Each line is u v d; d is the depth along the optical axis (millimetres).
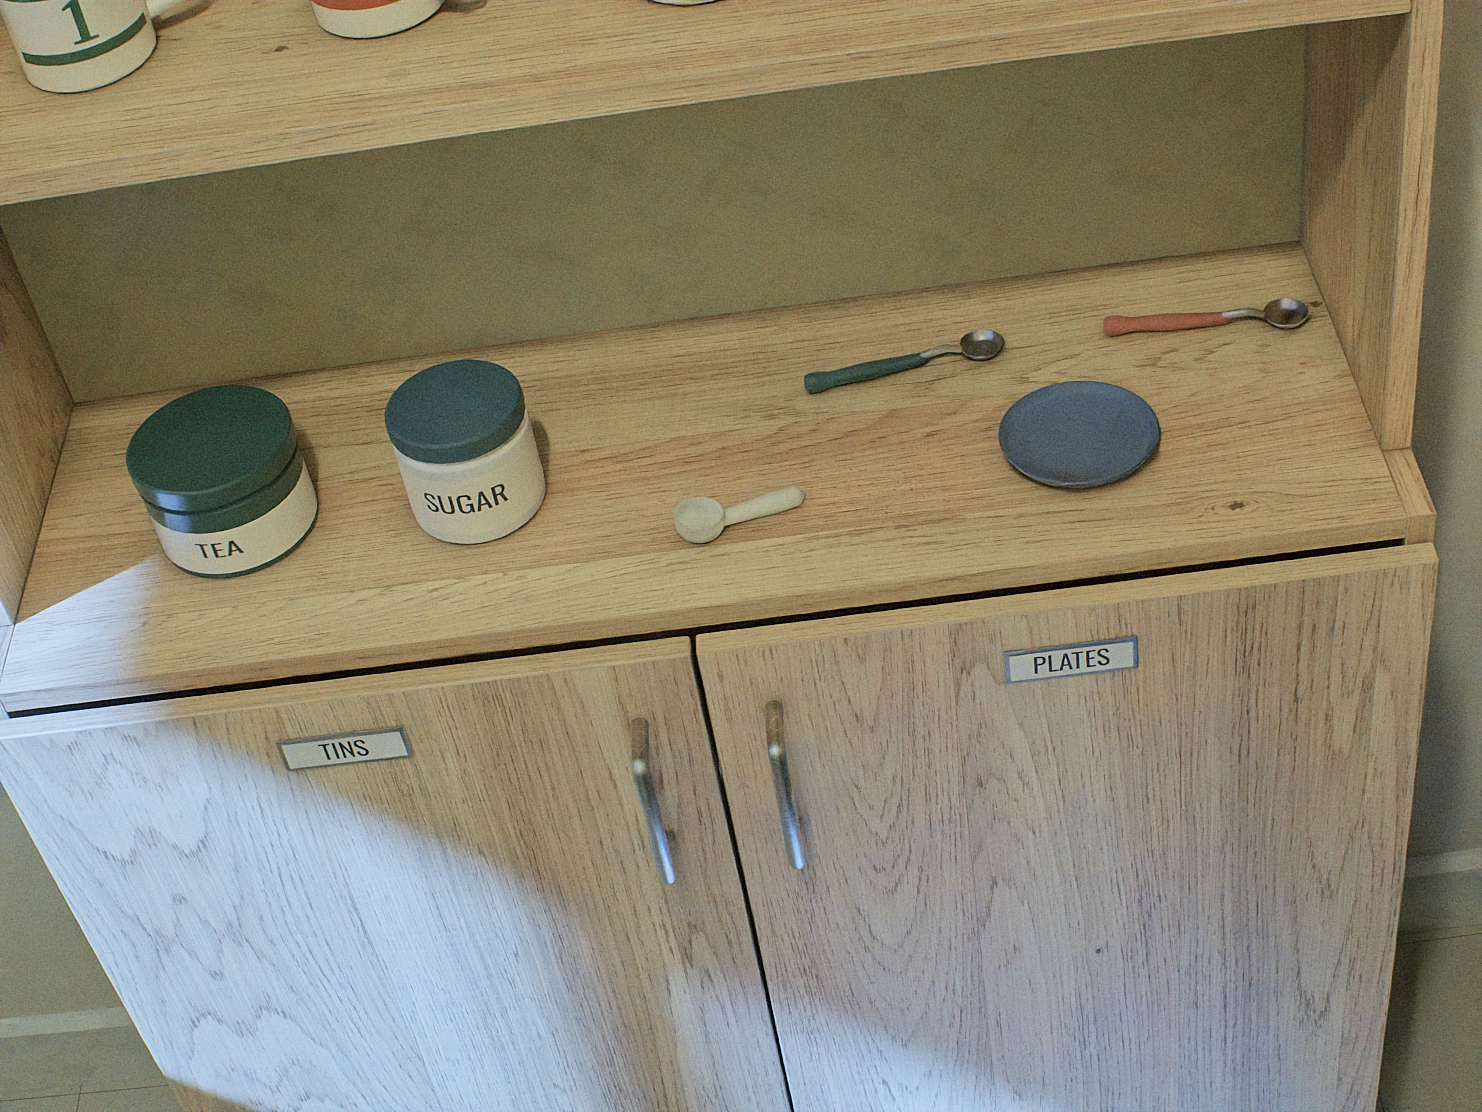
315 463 1519
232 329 1569
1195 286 1537
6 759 1408
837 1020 1636
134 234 1511
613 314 1577
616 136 1479
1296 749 1458
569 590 1397
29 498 1494
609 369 1552
